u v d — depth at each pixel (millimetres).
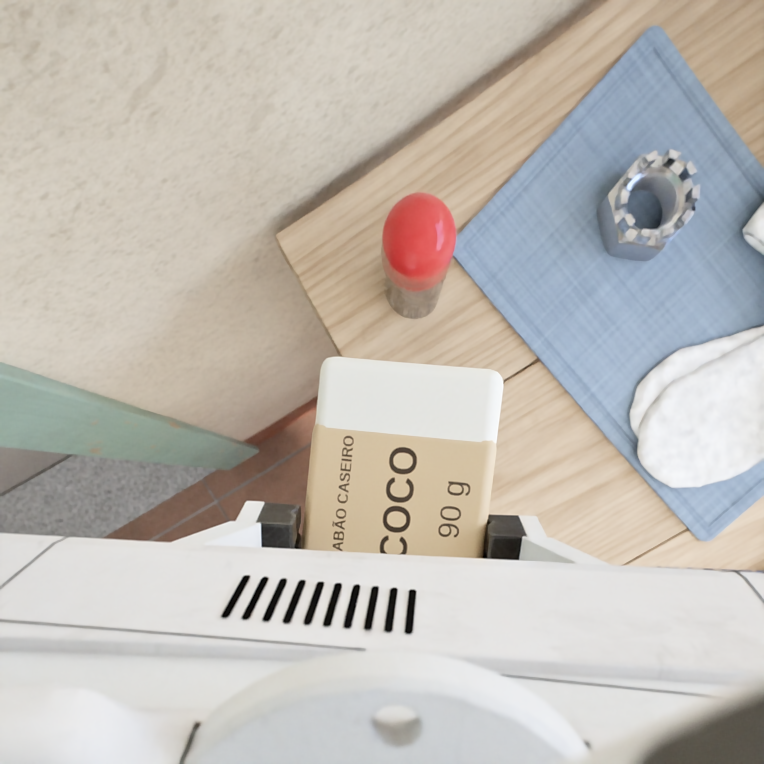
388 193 441
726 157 440
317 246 444
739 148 439
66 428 562
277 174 402
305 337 761
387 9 329
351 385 183
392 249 350
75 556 131
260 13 285
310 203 460
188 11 264
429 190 441
